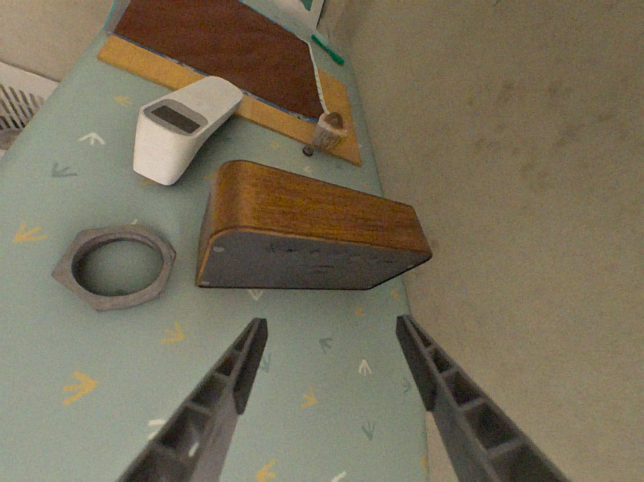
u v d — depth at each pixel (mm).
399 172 382
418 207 336
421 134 356
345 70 496
